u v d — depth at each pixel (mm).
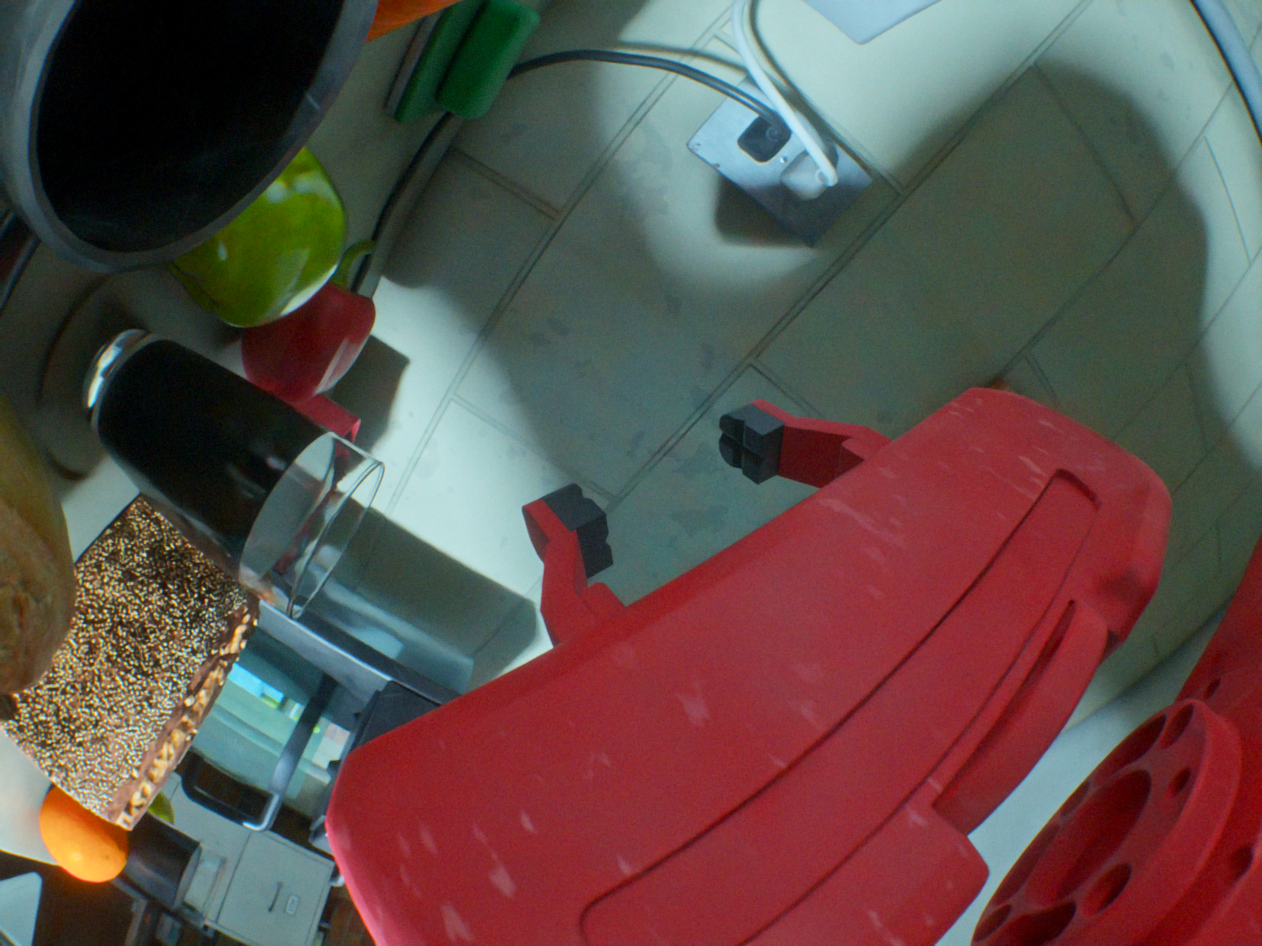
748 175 308
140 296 140
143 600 183
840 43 270
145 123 63
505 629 681
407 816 57
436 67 207
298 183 131
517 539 582
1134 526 72
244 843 1156
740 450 149
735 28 205
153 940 780
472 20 193
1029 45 224
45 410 108
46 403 107
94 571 167
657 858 53
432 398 485
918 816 52
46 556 74
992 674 68
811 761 63
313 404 347
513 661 724
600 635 81
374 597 675
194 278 129
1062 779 761
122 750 139
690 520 545
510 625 674
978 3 215
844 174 298
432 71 207
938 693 67
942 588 80
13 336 76
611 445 500
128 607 175
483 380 470
